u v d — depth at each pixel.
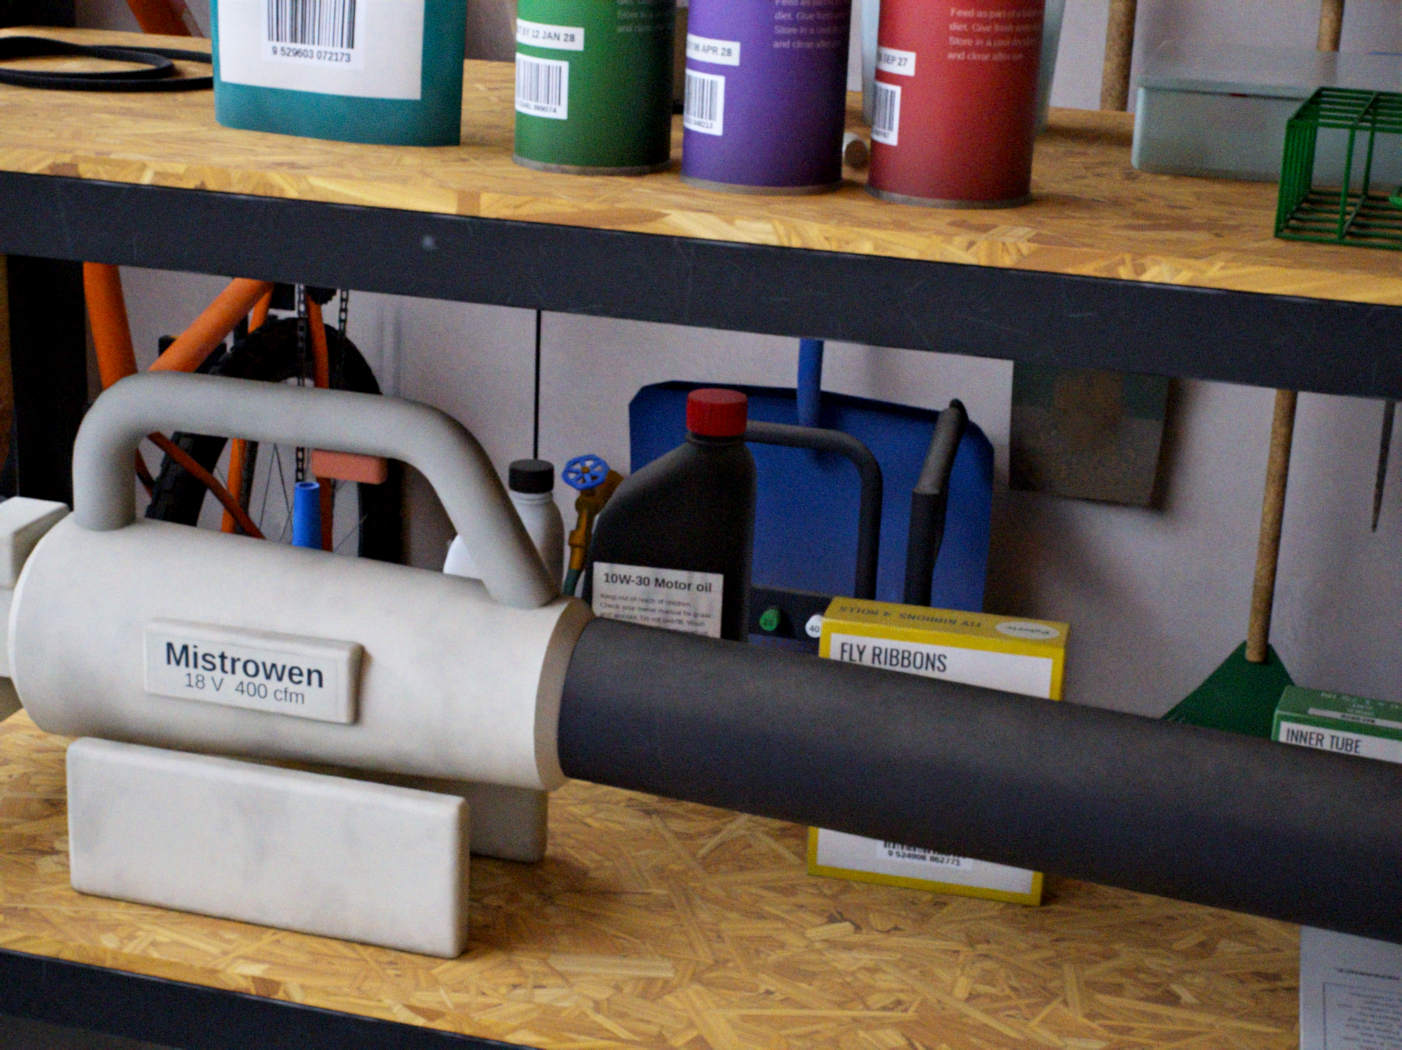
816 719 1.188
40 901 1.287
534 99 1.127
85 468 1.284
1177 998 1.240
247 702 1.242
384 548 3.307
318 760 1.271
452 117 1.187
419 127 1.182
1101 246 1.013
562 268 1.071
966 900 1.337
